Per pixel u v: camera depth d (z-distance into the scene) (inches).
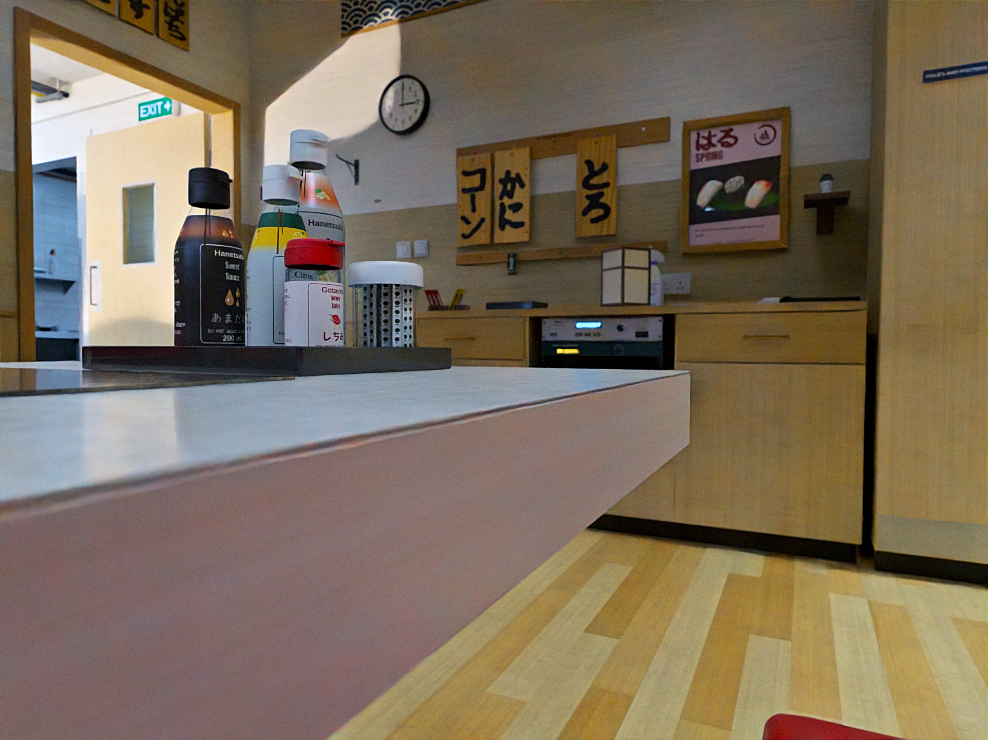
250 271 20.06
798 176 102.79
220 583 4.44
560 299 120.91
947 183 76.57
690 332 91.86
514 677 55.61
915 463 78.68
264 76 151.87
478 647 61.15
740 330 88.92
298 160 22.97
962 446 76.57
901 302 78.90
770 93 104.27
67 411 7.48
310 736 5.29
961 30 75.61
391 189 136.95
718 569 83.17
